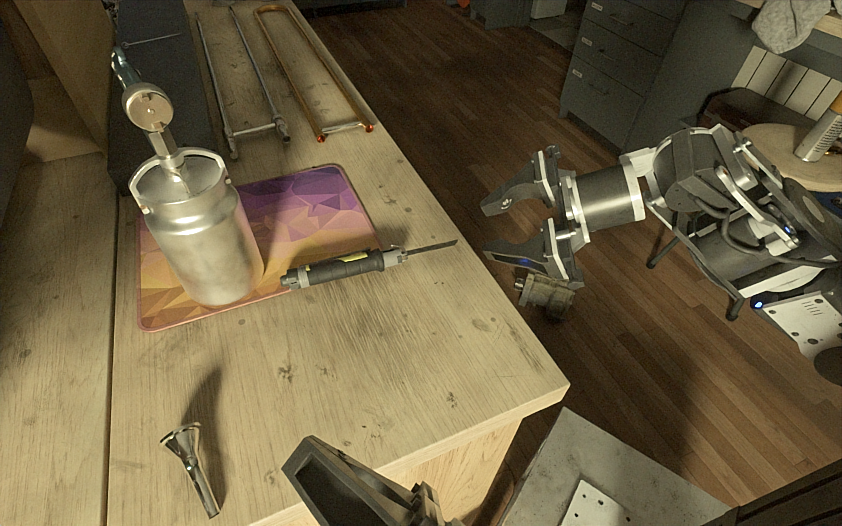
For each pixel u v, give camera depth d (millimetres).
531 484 756
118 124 715
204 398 449
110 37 951
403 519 190
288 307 530
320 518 195
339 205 656
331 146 771
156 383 460
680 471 1225
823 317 369
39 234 609
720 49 1943
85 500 384
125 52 908
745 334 1542
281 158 743
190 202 424
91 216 636
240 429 428
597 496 736
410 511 211
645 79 1932
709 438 1290
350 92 910
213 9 1236
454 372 474
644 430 1303
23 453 410
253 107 860
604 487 755
